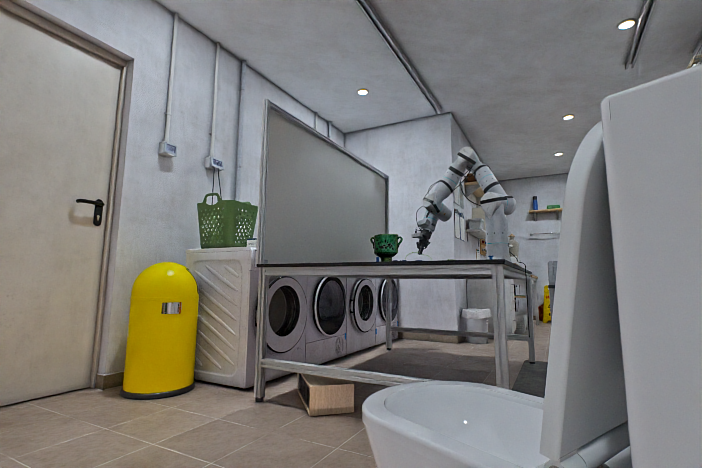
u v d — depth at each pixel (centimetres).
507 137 512.4
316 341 287.6
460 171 246.1
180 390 213.9
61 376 213.3
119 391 219.2
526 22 286.7
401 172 457.3
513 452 74.0
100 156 238.7
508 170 661.7
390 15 280.4
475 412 83.0
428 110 434.2
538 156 587.8
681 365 33.5
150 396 204.5
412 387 84.0
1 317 191.9
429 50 322.2
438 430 80.6
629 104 38.5
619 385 50.5
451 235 419.1
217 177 307.7
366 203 344.0
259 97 358.5
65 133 222.2
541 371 276.0
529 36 302.9
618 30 294.8
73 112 226.6
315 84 379.1
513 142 530.4
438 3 267.9
